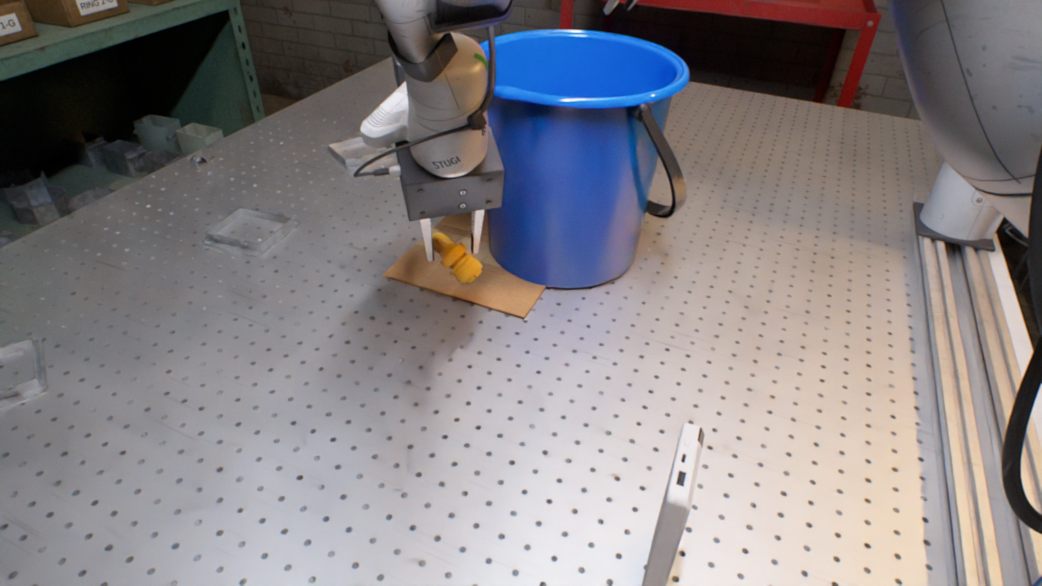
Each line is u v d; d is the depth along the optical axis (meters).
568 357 0.741
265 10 3.018
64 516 0.557
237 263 0.873
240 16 1.433
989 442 0.655
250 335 0.755
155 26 1.246
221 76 1.559
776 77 2.354
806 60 2.285
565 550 0.546
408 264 0.875
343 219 0.975
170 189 1.034
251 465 0.607
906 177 1.148
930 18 0.197
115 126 1.692
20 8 1.062
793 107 1.413
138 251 0.889
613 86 0.886
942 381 0.683
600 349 0.754
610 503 0.585
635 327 0.788
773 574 0.534
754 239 0.961
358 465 0.611
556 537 0.556
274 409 0.664
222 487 0.586
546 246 0.802
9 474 0.589
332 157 1.143
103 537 0.542
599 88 0.897
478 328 0.778
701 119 1.339
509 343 0.757
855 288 0.867
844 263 0.916
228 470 0.601
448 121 0.537
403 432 0.645
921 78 0.212
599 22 2.480
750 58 2.351
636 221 0.823
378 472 0.605
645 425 0.661
